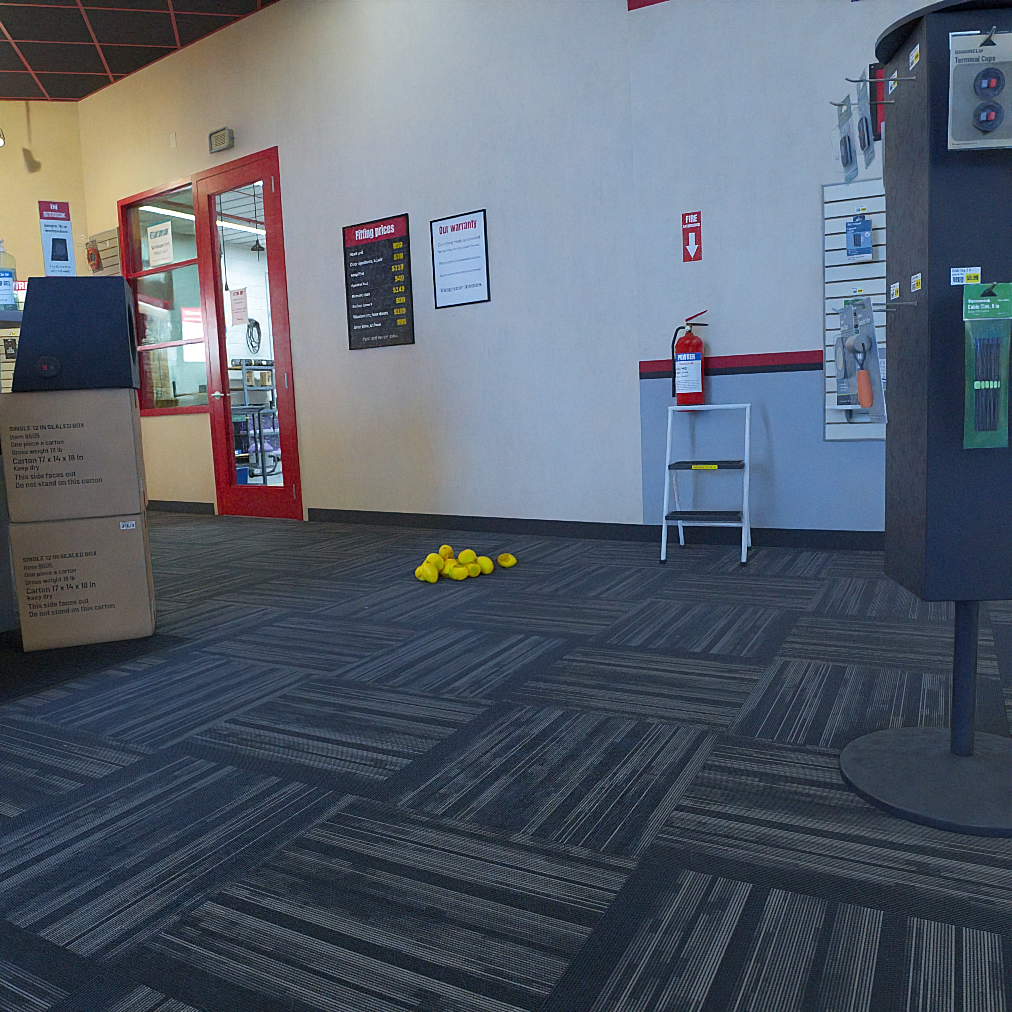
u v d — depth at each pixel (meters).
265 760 1.936
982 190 1.413
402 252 5.395
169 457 7.194
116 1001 1.130
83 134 7.382
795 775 1.735
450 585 3.769
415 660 2.667
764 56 4.045
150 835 1.599
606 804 1.653
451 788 1.755
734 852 1.452
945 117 1.406
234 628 3.167
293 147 5.866
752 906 1.292
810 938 1.205
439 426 5.414
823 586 3.412
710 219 4.274
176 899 1.378
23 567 2.896
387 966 1.191
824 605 3.109
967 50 1.305
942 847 1.425
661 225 4.398
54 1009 1.115
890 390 1.679
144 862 1.499
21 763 1.962
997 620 2.790
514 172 4.851
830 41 3.897
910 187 1.514
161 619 3.357
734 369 4.317
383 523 5.807
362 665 2.638
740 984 1.117
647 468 4.609
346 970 1.185
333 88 5.580
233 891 1.398
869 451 4.060
